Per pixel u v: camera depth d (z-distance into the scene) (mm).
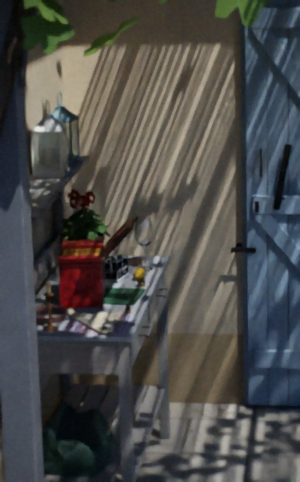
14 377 2319
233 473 5578
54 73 5795
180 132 6066
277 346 6200
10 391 2326
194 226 6169
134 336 4760
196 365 6339
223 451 5807
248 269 6125
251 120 5950
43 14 2024
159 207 6169
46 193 4962
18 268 2267
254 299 6158
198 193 6127
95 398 5798
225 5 1989
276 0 5803
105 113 6091
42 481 2409
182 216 6164
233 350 6295
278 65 5854
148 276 5478
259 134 5961
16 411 2334
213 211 6139
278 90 5900
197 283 6236
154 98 6043
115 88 6056
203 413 6254
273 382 6248
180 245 6201
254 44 5863
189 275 6232
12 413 2336
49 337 4740
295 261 6067
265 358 6201
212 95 6004
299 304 6135
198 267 6216
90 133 6124
